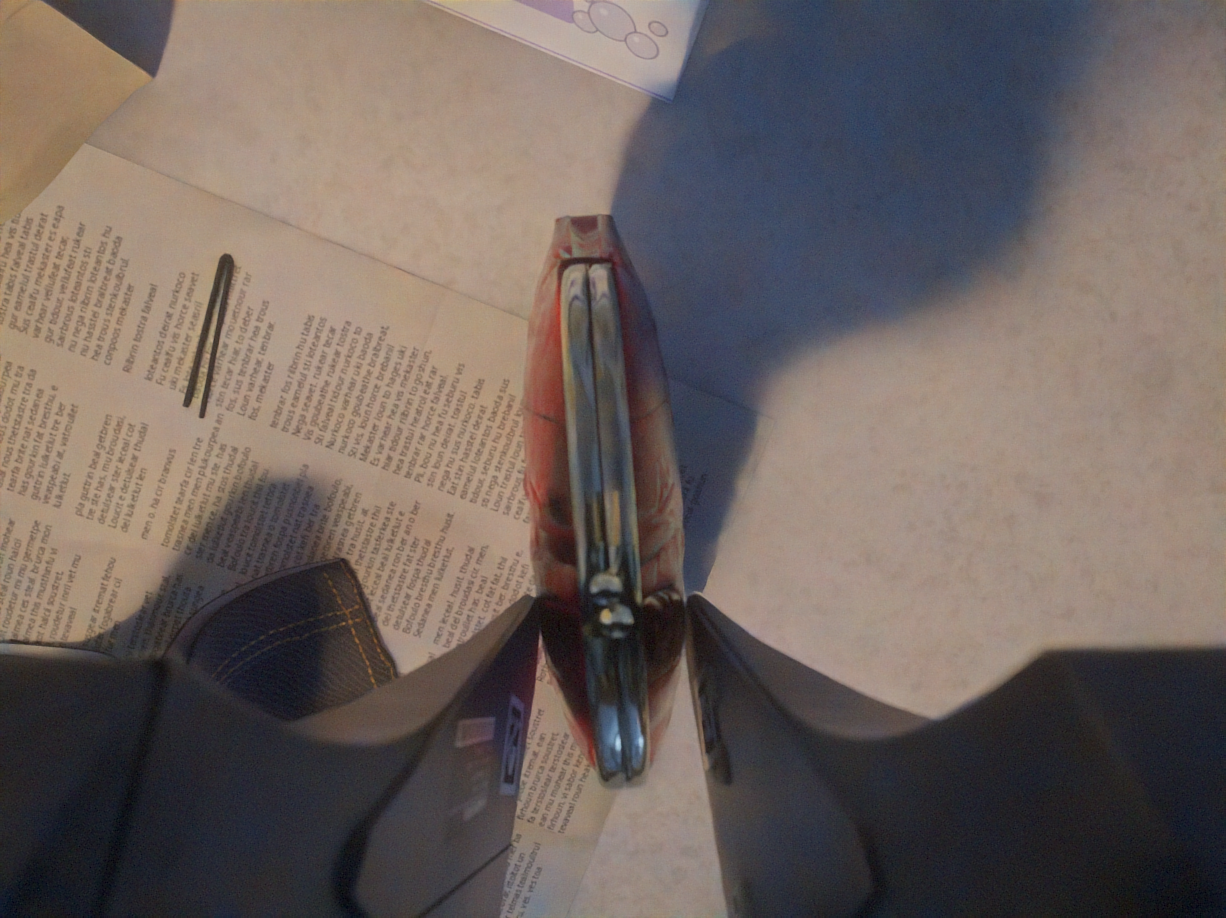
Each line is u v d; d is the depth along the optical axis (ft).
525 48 0.613
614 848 0.713
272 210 0.623
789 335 0.653
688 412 0.657
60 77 0.540
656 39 0.518
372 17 0.606
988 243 0.648
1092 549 0.690
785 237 0.641
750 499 0.672
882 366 0.659
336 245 0.627
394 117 0.617
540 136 0.623
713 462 0.664
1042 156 0.640
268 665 0.658
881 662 0.697
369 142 0.619
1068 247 0.651
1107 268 0.655
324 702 0.672
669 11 0.473
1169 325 0.664
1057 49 0.628
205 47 0.604
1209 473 0.684
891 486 0.675
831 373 0.659
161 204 0.618
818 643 0.693
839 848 0.182
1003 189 0.642
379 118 0.616
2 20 0.473
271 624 0.652
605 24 0.524
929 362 0.660
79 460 0.644
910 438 0.669
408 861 0.200
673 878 0.720
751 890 0.291
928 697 0.704
